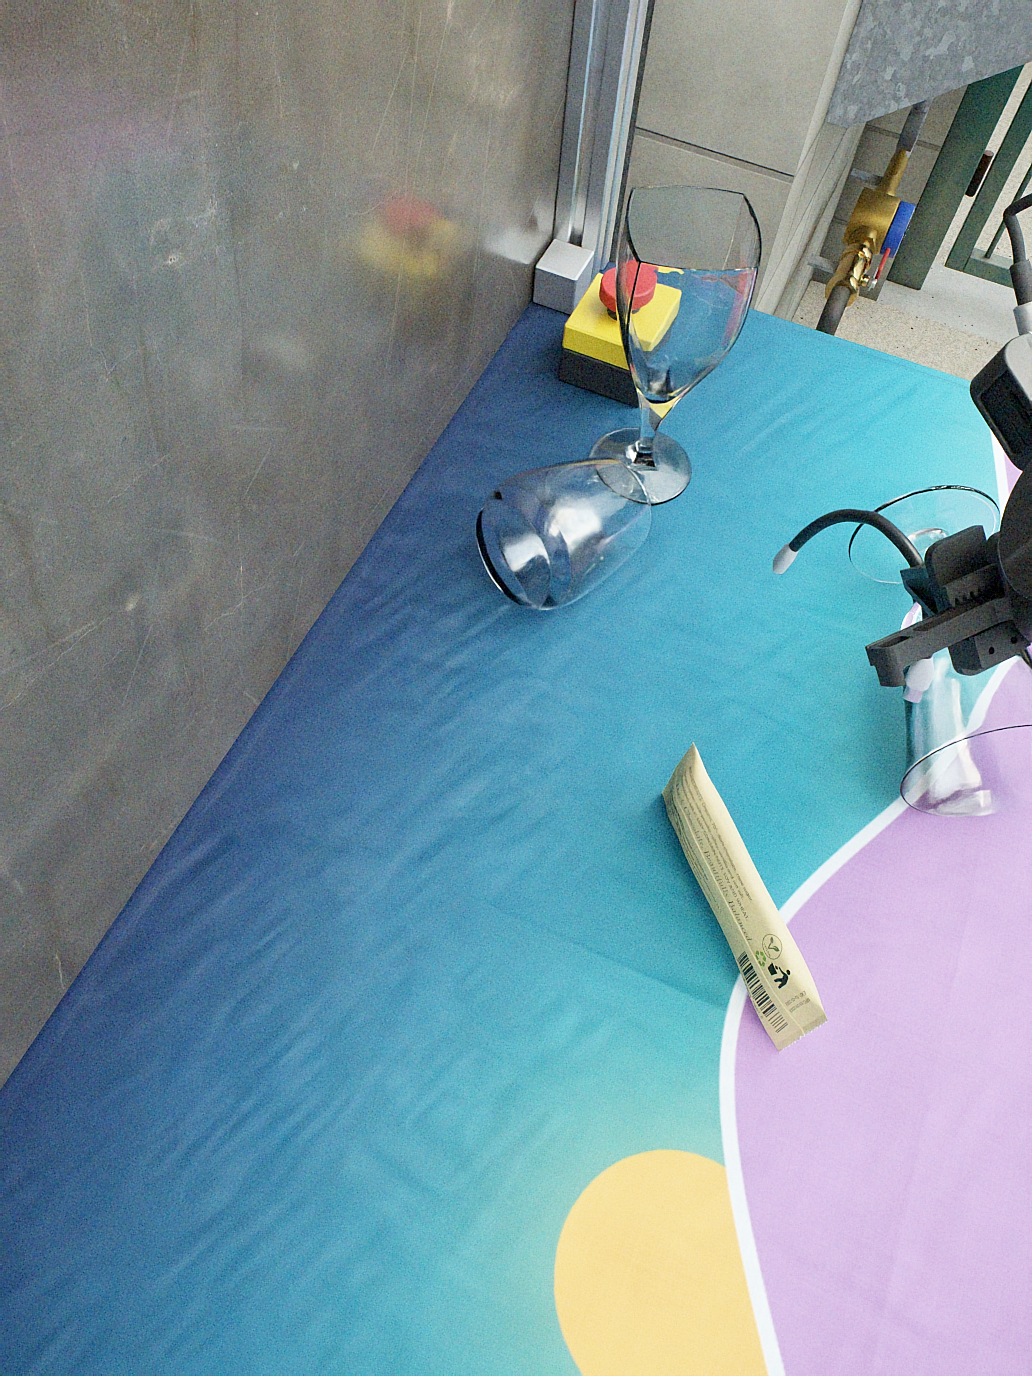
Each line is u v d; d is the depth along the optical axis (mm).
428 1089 531
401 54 501
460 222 649
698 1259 499
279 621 622
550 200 800
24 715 419
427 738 636
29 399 354
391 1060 537
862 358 841
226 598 546
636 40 717
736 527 739
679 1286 492
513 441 769
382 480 692
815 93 1123
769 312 1608
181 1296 478
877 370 834
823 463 777
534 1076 538
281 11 402
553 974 566
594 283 785
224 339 451
